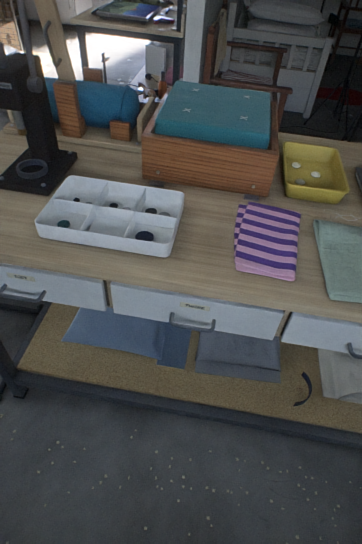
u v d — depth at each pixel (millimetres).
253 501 1230
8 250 757
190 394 1295
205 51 2348
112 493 1214
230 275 756
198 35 2063
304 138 1245
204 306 817
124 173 1001
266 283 747
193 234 840
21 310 1685
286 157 1126
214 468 1292
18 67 764
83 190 920
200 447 1339
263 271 768
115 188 907
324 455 1353
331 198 953
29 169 939
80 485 1223
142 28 2125
